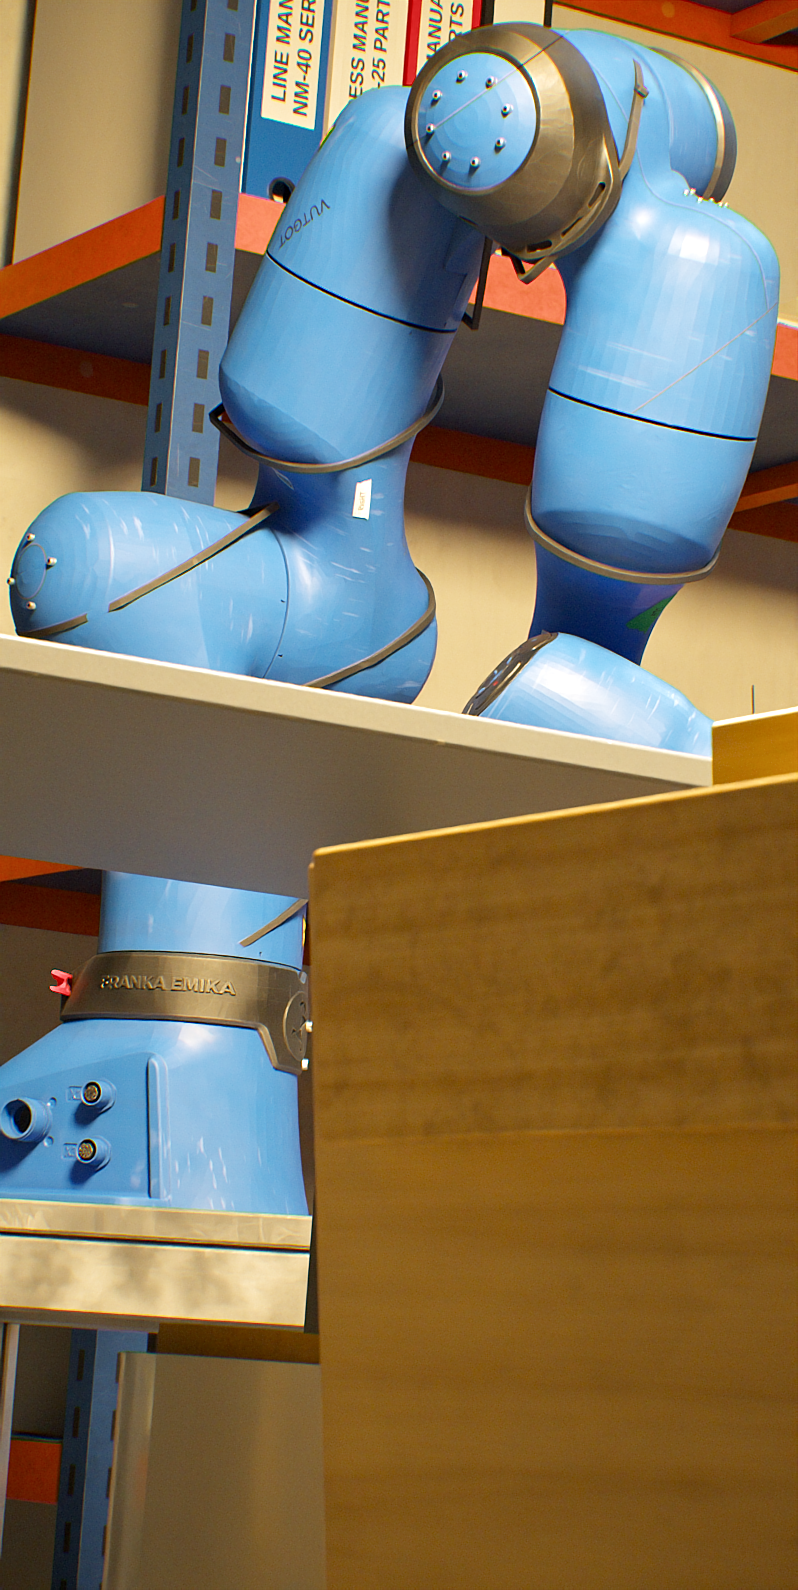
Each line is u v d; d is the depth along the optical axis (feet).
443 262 7.081
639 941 2.843
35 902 10.648
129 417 10.955
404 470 7.303
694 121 6.999
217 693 4.311
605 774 4.564
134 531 7.125
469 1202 3.135
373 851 3.147
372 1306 3.252
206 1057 7.102
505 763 4.535
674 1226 2.906
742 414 6.839
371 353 7.095
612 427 6.795
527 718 6.930
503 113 6.672
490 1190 3.111
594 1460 2.983
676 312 6.758
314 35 10.042
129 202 9.968
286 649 7.286
